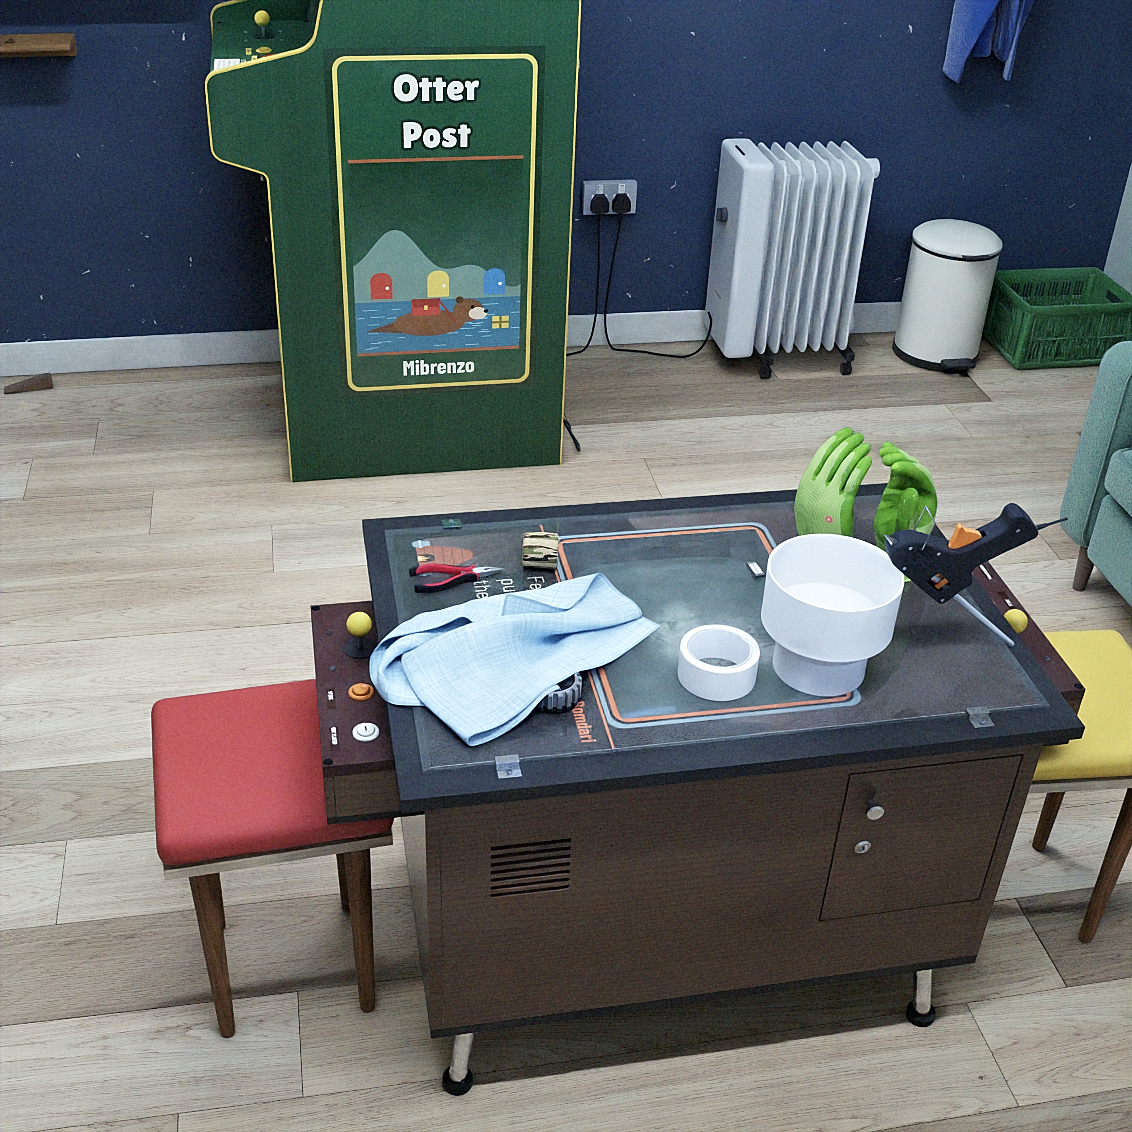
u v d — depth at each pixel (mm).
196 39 3402
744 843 1801
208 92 2838
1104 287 4173
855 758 1708
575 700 1732
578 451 3563
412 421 3356
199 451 3490
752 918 1889
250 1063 2043
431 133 2974
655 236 3931
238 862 1837
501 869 1742
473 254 3146
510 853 1736
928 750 1725
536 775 1646
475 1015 1893
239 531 3201
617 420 3707
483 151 3017
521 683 1728
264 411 3673
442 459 3431
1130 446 2861
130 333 3794
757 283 3755
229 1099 1991
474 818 1683
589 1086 2035
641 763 1671
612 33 3589
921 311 3963
